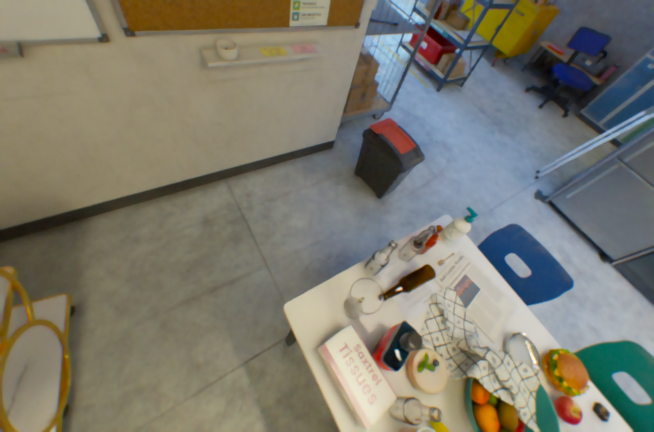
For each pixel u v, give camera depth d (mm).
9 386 1071
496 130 3234
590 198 2336
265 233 1789
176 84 1265
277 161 2118
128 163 1448
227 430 1216
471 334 957
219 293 1521
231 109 1530
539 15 3624
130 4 956
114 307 1369
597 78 3863
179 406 1222
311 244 1824
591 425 906
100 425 1132
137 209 1674
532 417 816
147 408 1194
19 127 1072
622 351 1108
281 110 1735
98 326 1311
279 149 2023
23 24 860
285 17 1279
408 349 709
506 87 3986
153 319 1380
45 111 1077
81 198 1461
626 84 3470
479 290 1088
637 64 3339
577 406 859
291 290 1624
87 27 945
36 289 1334
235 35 1236
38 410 1054
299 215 1928
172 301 1444
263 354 1409
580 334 1936
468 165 2722
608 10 3694
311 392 1368
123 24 985
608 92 3629
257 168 2054
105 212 1615
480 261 1178
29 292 1321
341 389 759
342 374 754
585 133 3764
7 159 1135
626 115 3560
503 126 3327
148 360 1285
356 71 2126
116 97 1173
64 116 1125
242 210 1842
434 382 823
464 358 875
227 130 1629
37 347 1153
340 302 934
